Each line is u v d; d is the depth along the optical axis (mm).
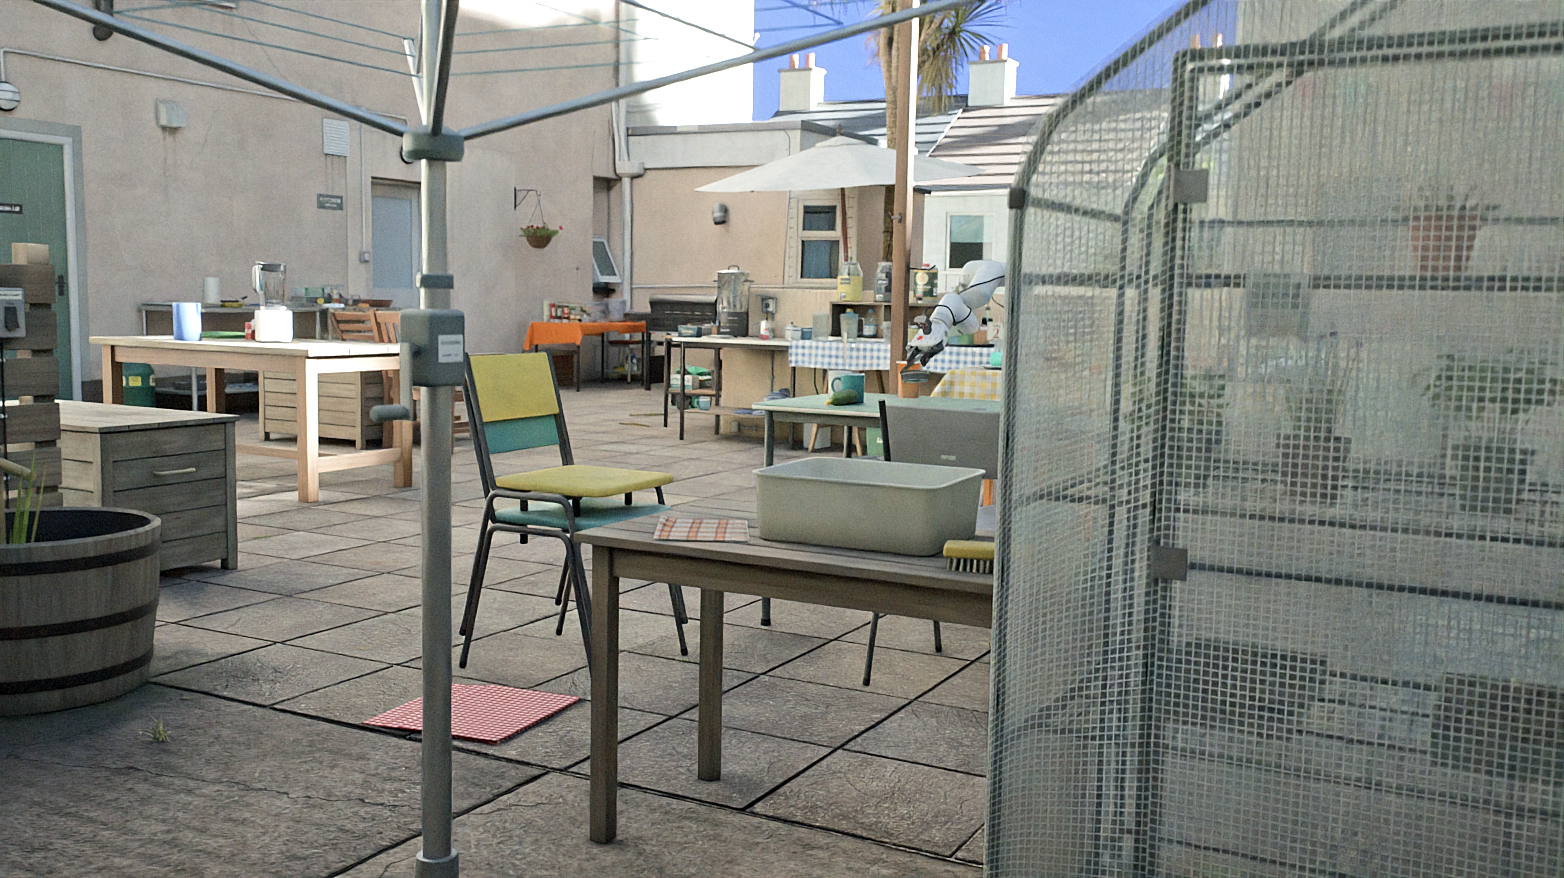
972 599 2371
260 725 3475
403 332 2360
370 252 12977
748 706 3702
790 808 2984
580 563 3784
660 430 10773
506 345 14778
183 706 3622
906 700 3787
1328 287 2467
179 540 5112
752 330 10135
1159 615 1910
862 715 3646
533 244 14556
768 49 2499
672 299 14604
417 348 2345
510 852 2731
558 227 15430
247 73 2258
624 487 3870
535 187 15032
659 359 15012
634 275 16474
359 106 12746
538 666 4051
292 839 2777
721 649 3127
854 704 3741
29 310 4144
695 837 2817
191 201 11246
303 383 6872
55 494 4231
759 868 2673
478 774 3156
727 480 8045
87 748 3297
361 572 5309
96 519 4010
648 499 7272
